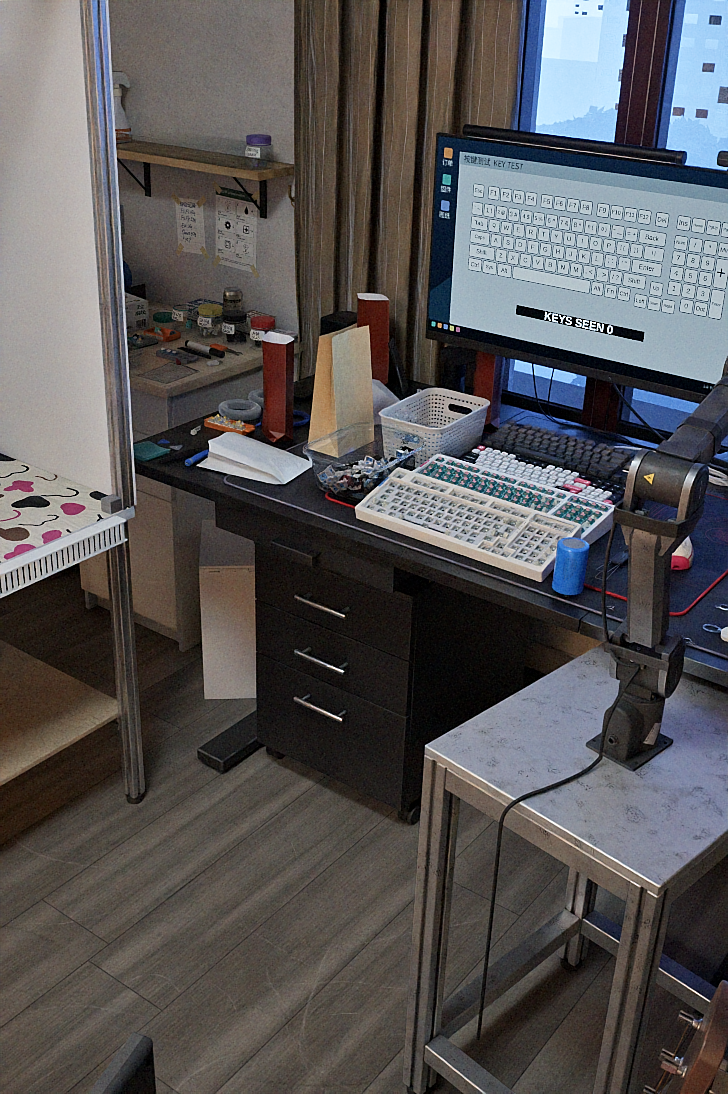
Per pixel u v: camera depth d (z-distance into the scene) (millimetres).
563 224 2308
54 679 2623
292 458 2407
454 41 2581
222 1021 2089
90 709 2525
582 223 2284
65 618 3313
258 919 2312
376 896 2379
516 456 2431
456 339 2546
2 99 2140
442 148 2407
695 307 2209
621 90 2569
